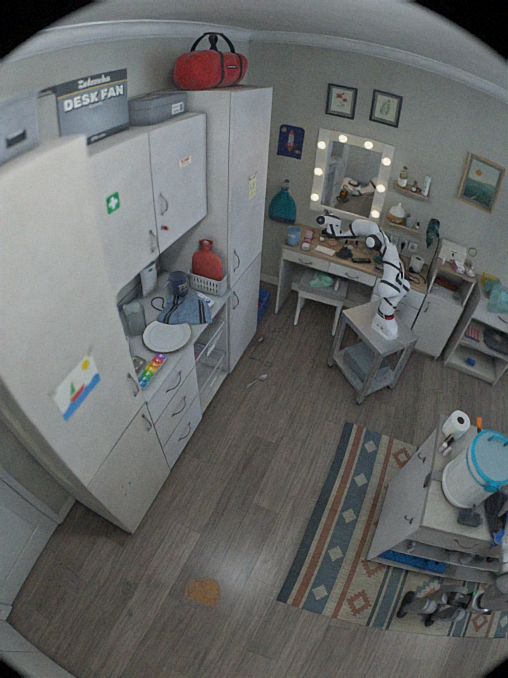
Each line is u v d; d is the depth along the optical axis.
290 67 2.057
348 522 2.146
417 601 1.535
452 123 1.876
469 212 2.328
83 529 1.998
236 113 1.419
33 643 1.338
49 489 1.840
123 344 1.336
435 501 1.336
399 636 1.572
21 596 1.563
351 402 2.793
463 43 0.677
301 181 2.813
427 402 2.811
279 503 2.239
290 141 2.571
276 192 2.984
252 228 2.202
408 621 1.637
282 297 3.425
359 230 2.267
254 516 2.173
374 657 1.487
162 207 1.470
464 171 2.097
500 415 2.722
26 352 0.858
